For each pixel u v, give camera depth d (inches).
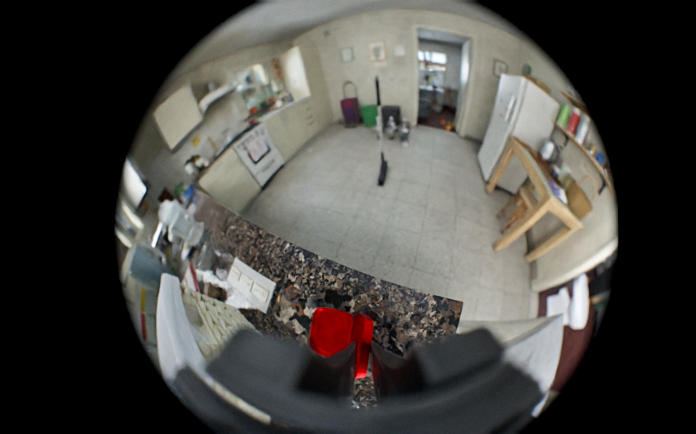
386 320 5.57
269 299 6.27
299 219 54.18
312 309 6.09
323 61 55.31
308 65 49.99
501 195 49.59
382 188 57.13
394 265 41.26
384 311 5.79
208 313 3.15
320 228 50.74
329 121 103.21
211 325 2.75
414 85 61.11
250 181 58.98
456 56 59.23
